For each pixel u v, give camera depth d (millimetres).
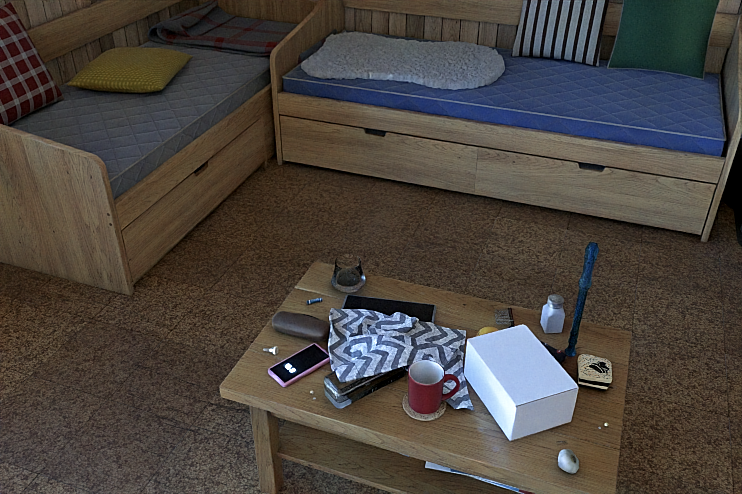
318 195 3280
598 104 3018
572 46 3357
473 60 3366
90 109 2960
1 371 2321
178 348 2415
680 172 2849
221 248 2917
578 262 2842
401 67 3277
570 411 1570
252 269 2796
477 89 3157
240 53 3519
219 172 3091
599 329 1859
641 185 2936
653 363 2361
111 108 2971
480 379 1630
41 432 2110
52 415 2165
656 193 2931
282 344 1807
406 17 3790
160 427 2126
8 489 1943
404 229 3041
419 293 1984
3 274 2764
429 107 3129
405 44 3566
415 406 1598
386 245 2939
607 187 2992
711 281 2739
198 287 2698
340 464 1830
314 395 1661
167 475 1983
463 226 3062
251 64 3410
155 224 2717
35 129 2795
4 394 2236
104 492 1936
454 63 3325
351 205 3206
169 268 2800
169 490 1942
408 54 3436
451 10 3651
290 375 1699
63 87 3166
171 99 3050
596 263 2836
